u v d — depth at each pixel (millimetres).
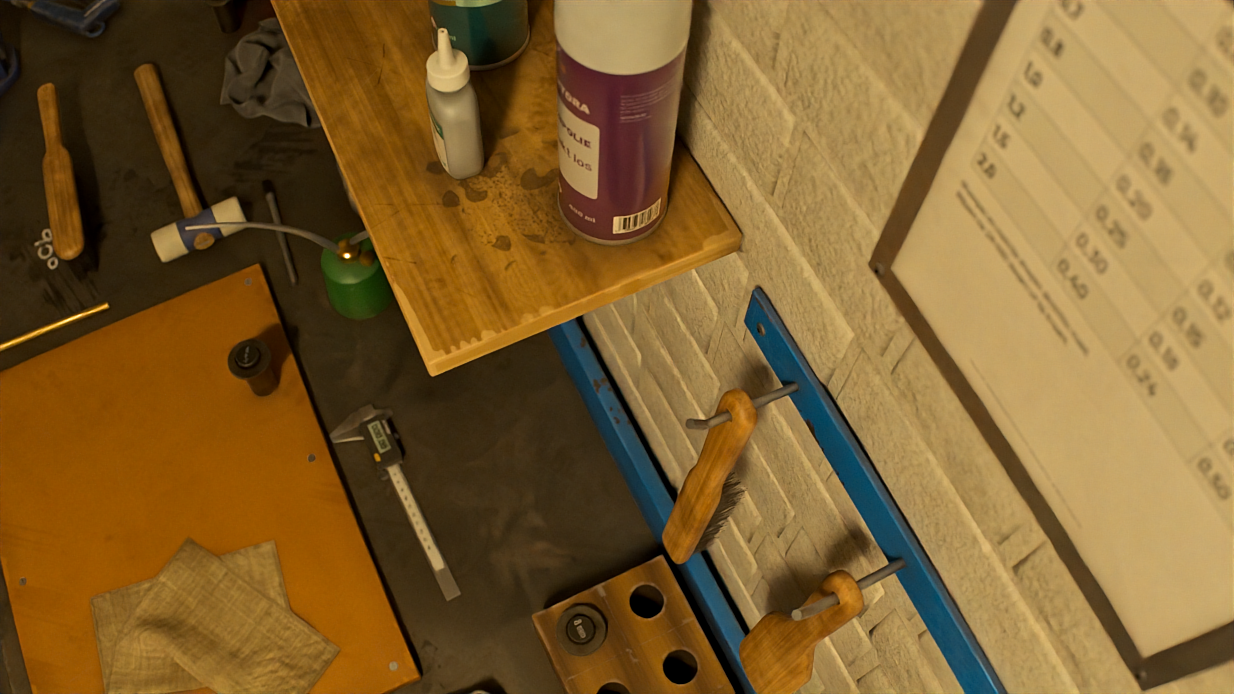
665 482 1054
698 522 715
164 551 1008
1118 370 333
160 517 1025
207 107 1294
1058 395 371
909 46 381
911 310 450
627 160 526
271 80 1307
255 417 1081
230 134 1274
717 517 779
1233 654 324
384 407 1110
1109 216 309
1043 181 332
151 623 962
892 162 427
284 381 1101
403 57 658
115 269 1177
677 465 981
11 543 1002
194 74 1320
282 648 966
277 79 1261
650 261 592
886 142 425
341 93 642
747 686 925
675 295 773
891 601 620
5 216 1208
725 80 545
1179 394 308
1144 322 312
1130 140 287
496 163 620
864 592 651
